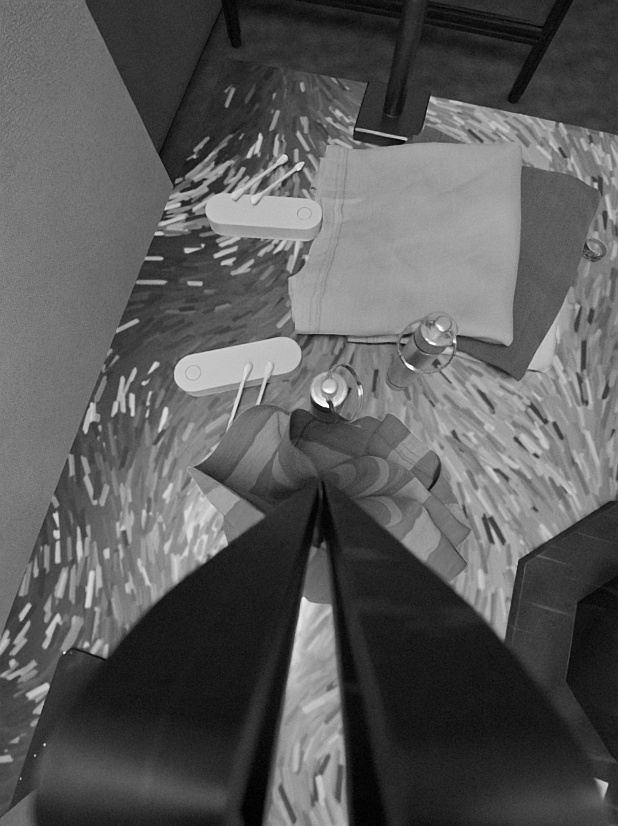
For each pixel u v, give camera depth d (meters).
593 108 1.357
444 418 0.269
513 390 0.271
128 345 0.287
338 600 0.079
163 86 1.278
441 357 0.278
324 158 0.298
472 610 0.051
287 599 0.058
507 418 0.267
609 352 0.275
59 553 0.258
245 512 0.232
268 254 0.298
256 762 0.060
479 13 1.164
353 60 1.430
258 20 1.485
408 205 0.276
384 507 0.175
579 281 0.286
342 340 0.282
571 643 0.229
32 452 0.393
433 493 0.247
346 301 0.261
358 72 1.418
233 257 0.299
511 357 0.247
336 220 0.296
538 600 0.235
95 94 0.352
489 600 0.245
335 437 0.238
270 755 0.060
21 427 0.370
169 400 0.277
